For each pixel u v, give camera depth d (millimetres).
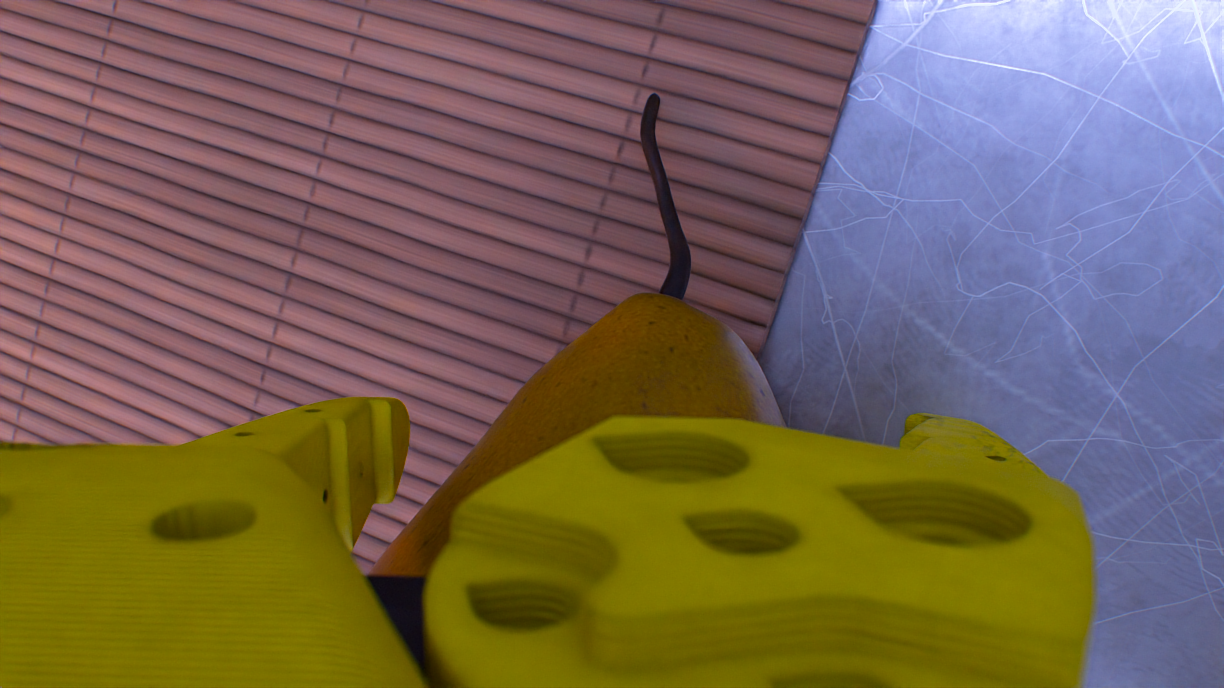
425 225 148
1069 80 127
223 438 87
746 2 134
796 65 132
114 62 163
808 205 134
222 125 157
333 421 95
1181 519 125
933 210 132
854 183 135
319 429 93
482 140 145
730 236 136
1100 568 128
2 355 172
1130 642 127
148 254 162
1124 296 126
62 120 166
